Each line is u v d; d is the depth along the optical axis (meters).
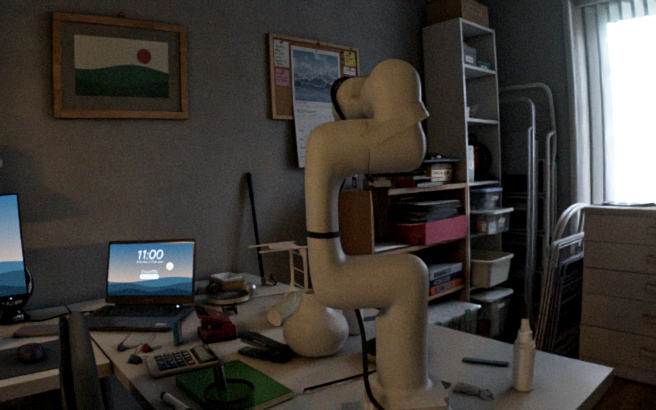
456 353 1.032
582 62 2.803
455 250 2.697
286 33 2.153
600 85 2.809
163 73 1.773
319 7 2.274
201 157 1.909
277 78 2.118
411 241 2.445
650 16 2.380
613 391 2.104
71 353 0.601
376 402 0.627
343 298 0.657
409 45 2.720
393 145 0.636
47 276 1.539
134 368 1.014
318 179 0.641
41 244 1.524
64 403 0.522
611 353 2.235
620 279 2.185
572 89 2.712
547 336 2.284
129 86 1.691
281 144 2.161
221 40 1.941
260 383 0.893
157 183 1.793
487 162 2.828
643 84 2.477
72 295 1.596
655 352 2.055
